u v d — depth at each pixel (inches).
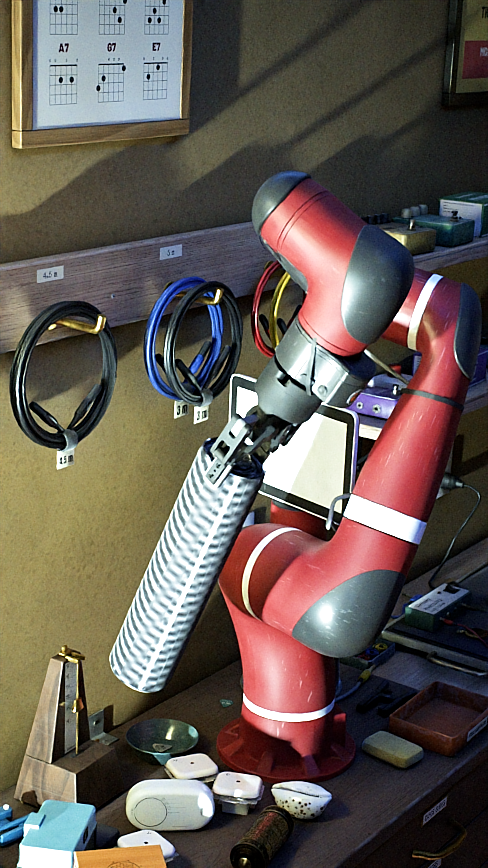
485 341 115.62
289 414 65.09
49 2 72.97
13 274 74.26
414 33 102.84
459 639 105.38
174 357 81.65
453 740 88.19
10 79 72.77
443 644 104.57
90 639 86.95
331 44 94.83
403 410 76.41
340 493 79.95
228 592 81.73
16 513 79.50
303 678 84.73
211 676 97.55
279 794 81.01
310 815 80.47
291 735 85.41
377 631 76.74
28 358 74.22
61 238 78.02
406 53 102.51
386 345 108.49
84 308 76.98
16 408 74.71
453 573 120.87
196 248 86.02
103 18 76.32
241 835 79.56
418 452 75.74
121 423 85.24
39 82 73.52
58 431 77.93
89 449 83.38
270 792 83.91
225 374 86.13
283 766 85.78
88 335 81.34
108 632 88.23
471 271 117.16
